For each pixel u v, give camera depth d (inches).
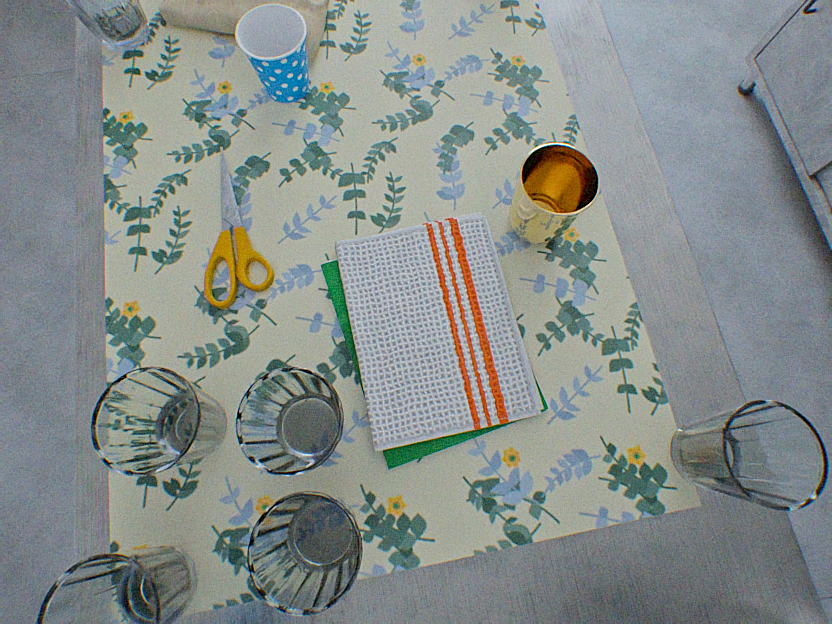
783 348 58.83
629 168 24.36
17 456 53.64
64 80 67.51
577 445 20.53
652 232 23.40
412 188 23.74
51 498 52.51
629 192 23.98
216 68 25.50
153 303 21.88
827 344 59.07
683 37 71.76
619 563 19.32
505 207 23.56
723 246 62.45
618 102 25.45
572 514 19.76
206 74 25.38
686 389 21.32
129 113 24.63
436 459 20.27
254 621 18.50
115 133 24.29
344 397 20.90
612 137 24.84
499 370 20.86
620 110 25.31
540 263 22.79
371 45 26.10
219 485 19.80
